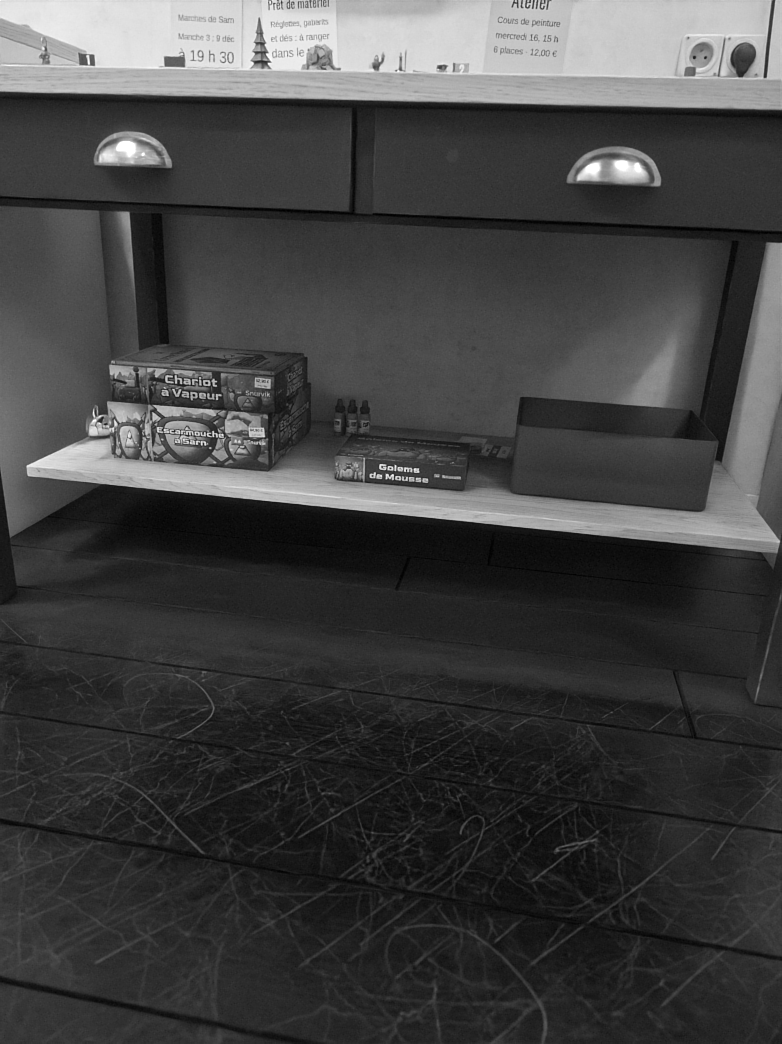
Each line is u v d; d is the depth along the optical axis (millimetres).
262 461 1388
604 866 807
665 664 1188
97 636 1193
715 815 884
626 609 1355
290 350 1759
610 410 1492
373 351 1727
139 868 778
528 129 897
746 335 1504
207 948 697
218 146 963
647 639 1258
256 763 934
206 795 879
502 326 1660
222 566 1447
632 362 1639
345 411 1786
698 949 718
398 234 1633
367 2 1498
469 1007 655
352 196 968
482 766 947
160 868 779
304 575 1426
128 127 974
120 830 824
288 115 937
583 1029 641
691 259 1552
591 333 1634
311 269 1689
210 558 1478
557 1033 637
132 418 1398
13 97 1006
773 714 1076
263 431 1367
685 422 1475
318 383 1774
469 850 819
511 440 1672
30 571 1392
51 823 829
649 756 978
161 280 1697
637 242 1559
